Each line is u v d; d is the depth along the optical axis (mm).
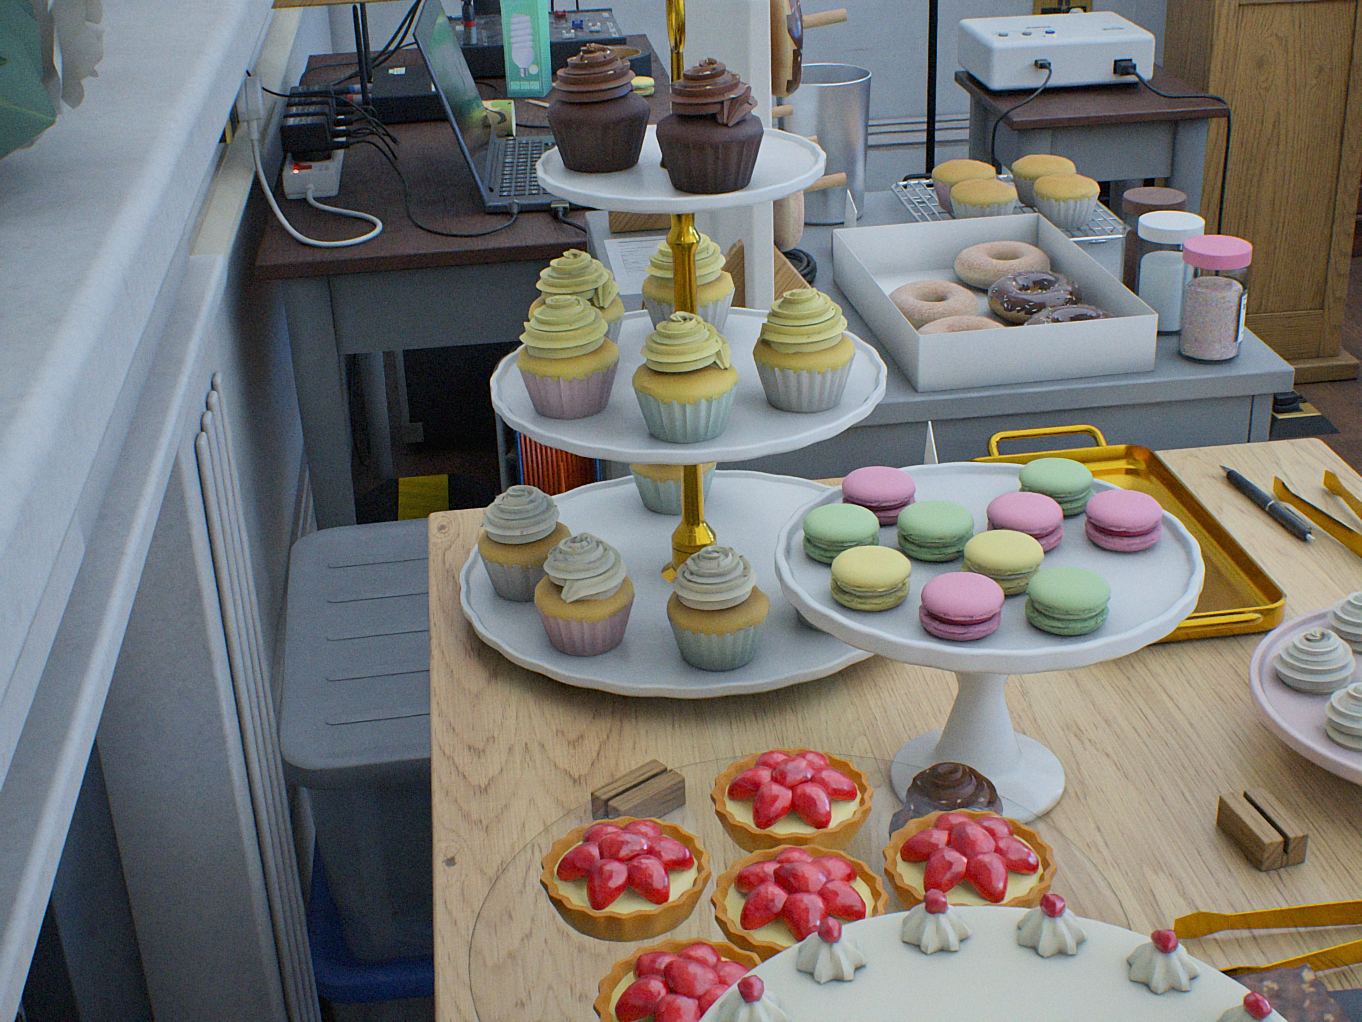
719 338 1167
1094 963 536
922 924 544
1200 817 1080
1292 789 1102
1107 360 1559
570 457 3015
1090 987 526
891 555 1011
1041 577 983
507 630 1264
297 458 2797
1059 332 1541
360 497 3331
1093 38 3263
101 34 512
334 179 2345
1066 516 1101
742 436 1175
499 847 1078
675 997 744
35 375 382
